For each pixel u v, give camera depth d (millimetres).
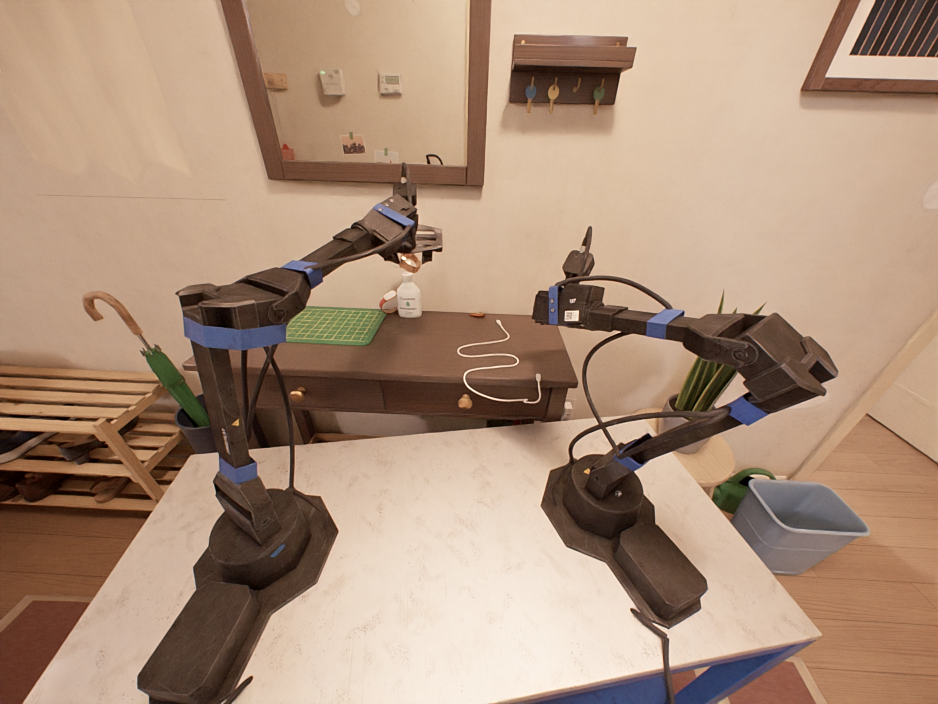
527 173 867
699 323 394
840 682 961
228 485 470
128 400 1133
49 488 1269
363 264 1016
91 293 943
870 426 1843
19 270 1074
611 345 1134
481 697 432
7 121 851
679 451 1048
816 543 1055
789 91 757
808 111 775
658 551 538
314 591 527
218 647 425
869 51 701
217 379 399
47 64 785
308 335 923
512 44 733
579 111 792
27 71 794
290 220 955
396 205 578
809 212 889
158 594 518
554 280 1019
